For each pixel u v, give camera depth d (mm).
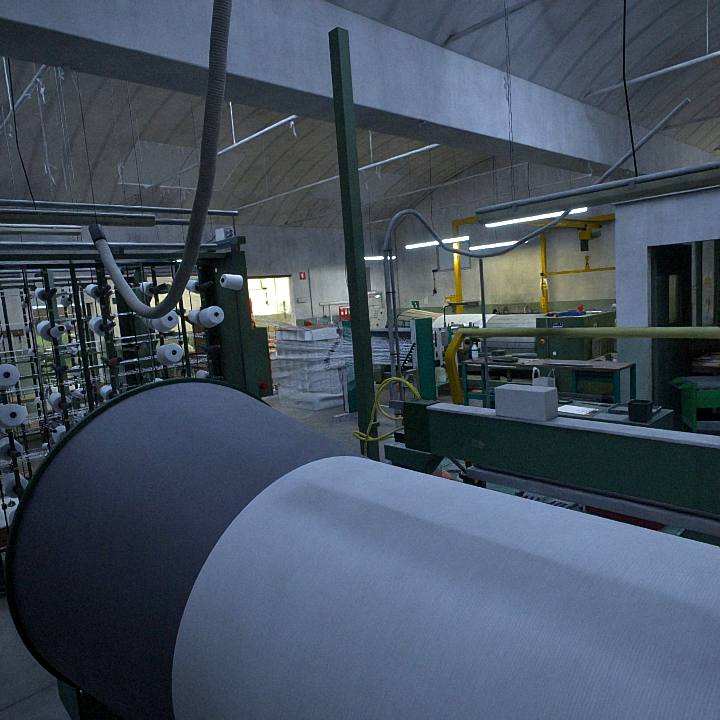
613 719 729
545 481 2015
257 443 1783
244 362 4754
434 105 4290
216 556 1412
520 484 2062
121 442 1958
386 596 1053
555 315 8289
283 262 14188
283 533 1341
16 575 1967
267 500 1486
